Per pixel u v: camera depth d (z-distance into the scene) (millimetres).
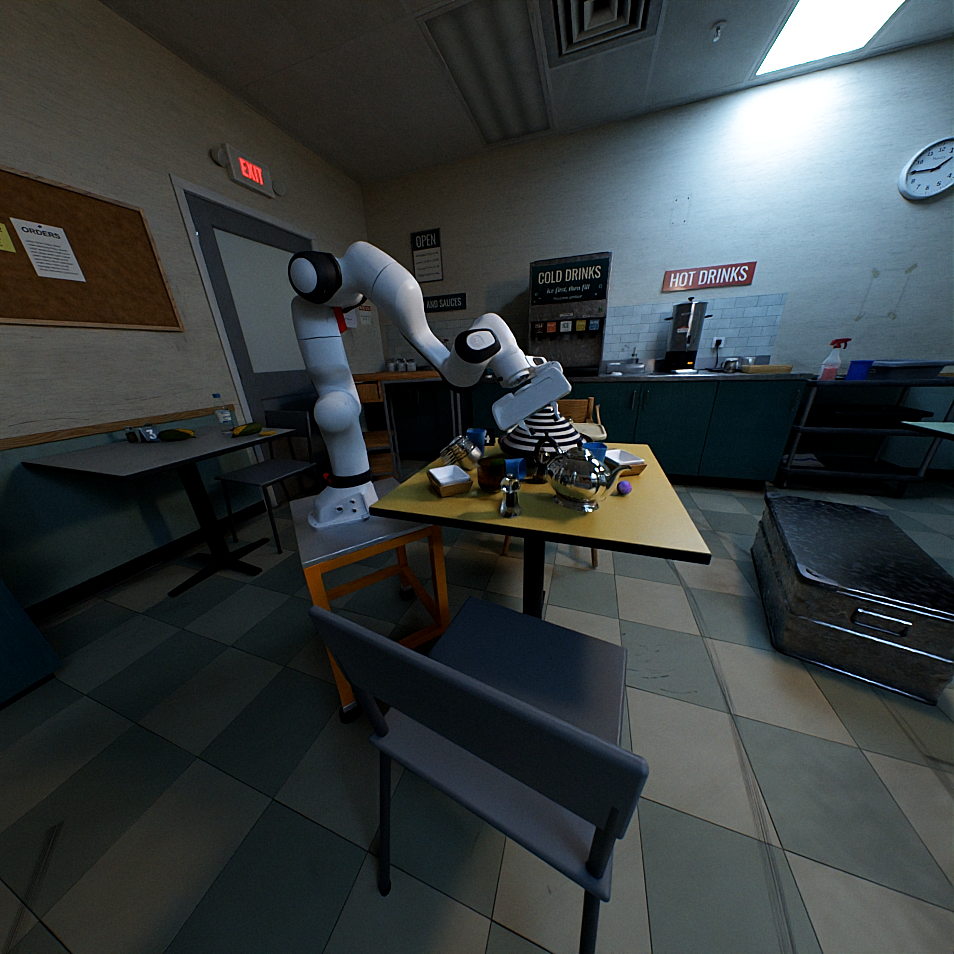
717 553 1759
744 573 1598
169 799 851
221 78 1907
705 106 2227
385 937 635
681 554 588
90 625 1442
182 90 1791
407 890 690
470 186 2849
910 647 979
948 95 1900
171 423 1864
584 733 266
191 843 771
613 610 1405
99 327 1551
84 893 703
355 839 766
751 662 1152
